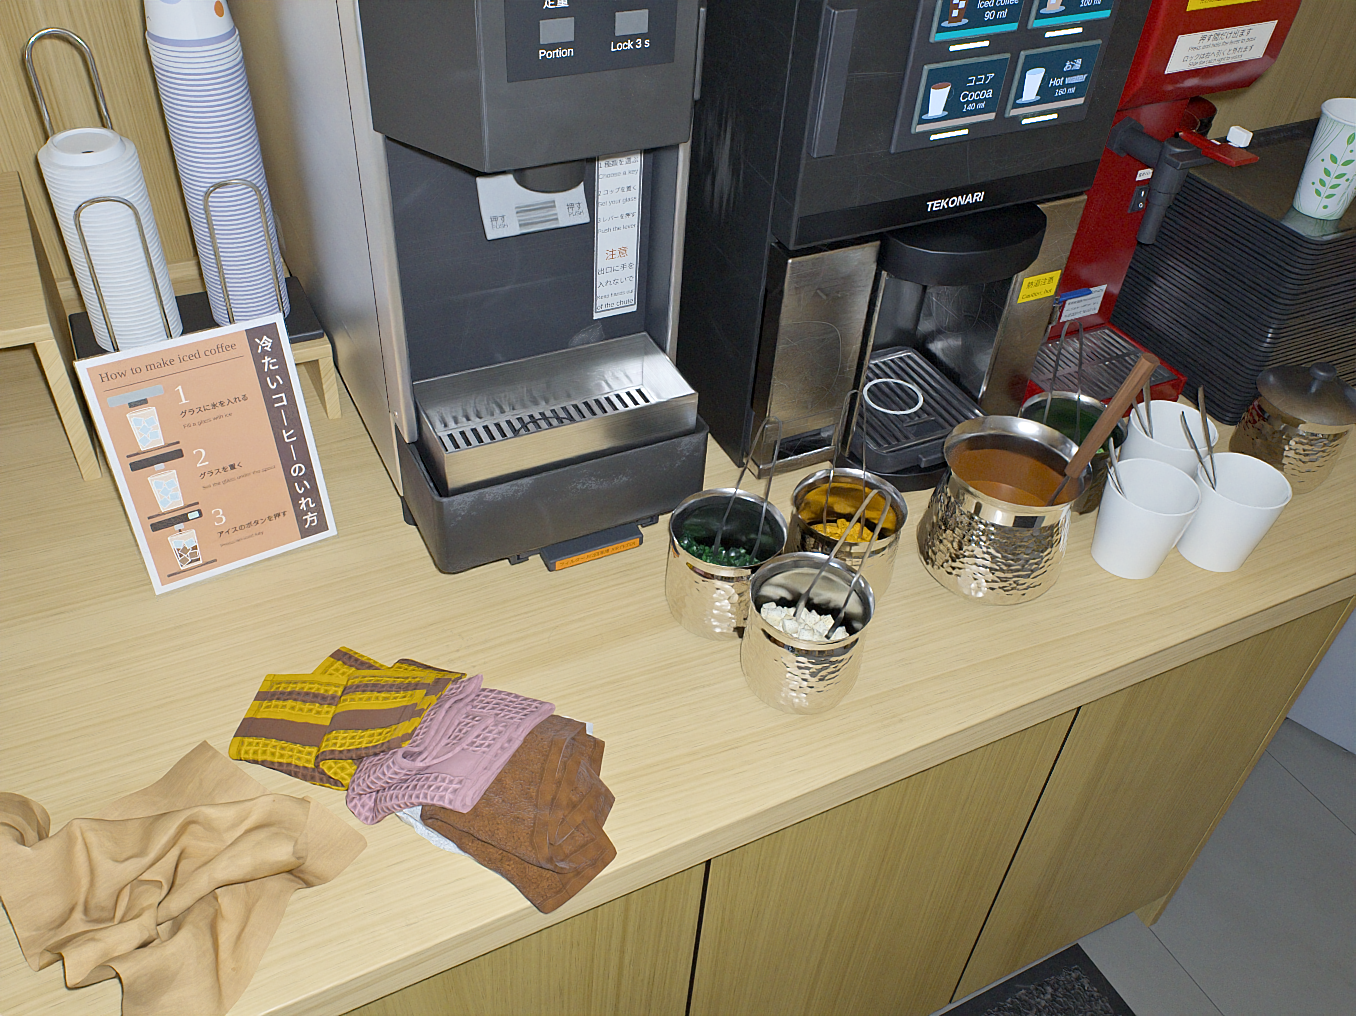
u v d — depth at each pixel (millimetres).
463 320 1049
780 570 1054
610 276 1092
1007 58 1024
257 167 1165
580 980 1073
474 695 980
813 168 1015
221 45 1073
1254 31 1159
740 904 1129
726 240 1165
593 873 903
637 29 793
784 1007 1348
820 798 1003
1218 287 1359
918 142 1044
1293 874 1933
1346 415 1258
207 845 869
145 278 1170
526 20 757
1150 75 1133
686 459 1102
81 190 1092
